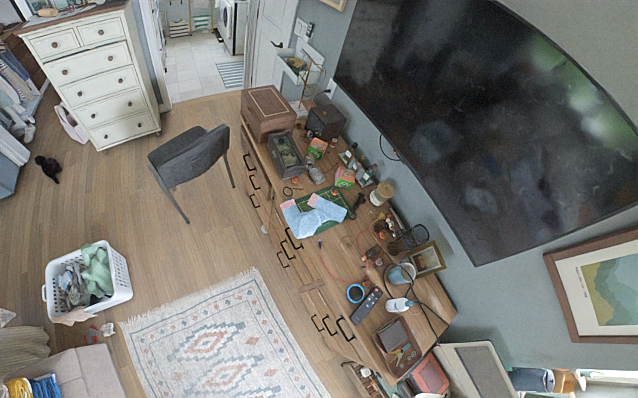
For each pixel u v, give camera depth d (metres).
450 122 0.500
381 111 0.709
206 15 2.852
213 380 0.991
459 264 0.787
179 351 1.016
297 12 1.107
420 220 0.921
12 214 0.843
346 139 1.191
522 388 0.583
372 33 0.581
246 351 1.162
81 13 0.579
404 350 0.672
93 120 1.145
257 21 1.622
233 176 1.811
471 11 0.313
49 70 0.640
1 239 0.722
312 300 1.150
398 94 0.614
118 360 0.822
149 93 1.429
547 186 0.322
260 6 1.476
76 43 0.679
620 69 0.181
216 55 2.772
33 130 1.203
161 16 2.481
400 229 0.954
